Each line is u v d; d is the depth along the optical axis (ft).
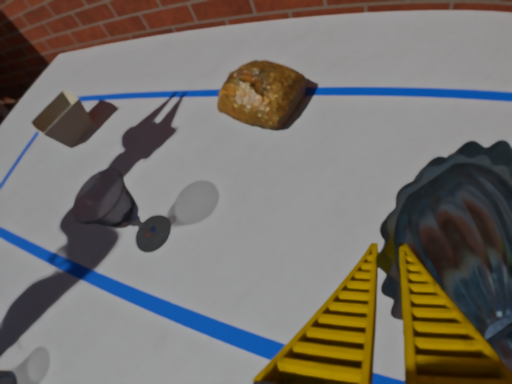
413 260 0.527
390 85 1.813
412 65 1.848
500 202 0.592
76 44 4.180
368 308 0.428
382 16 2.199
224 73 2.386
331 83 1.970
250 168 1.798
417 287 0.453
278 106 1.763
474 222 0.646
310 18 2.451
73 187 2.219
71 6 3.542
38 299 1.761
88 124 2.534
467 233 0.668
